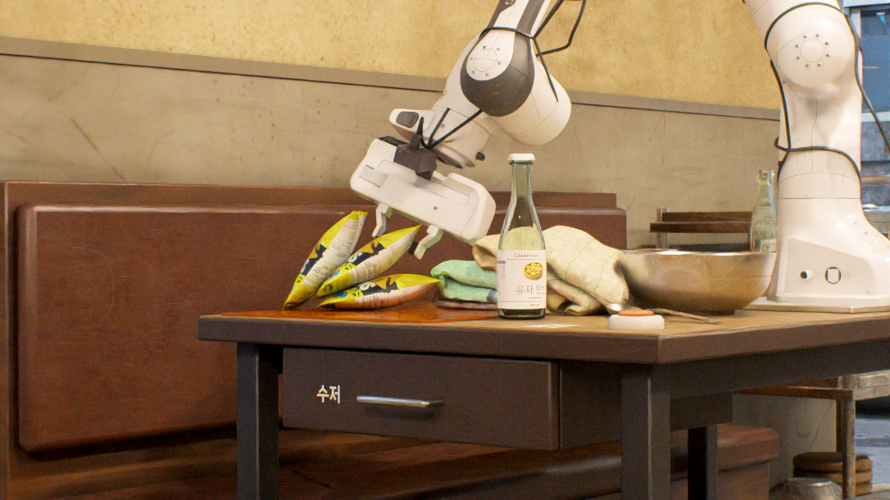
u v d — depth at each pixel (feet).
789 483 12.421
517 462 9.796
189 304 9.110
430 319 7.132
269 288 9.539
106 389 8.706
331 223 9.900
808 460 13.080
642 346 6.331
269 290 9.540
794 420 14.436
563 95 7.965
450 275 7.930
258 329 7.499
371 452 10.338
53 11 8.844
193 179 9.530
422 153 7.830
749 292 7.506
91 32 9.023
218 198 9.425
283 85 10.037
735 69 13.746
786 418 14.338
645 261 7.500
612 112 12.482
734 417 13.733
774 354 7.188
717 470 10.552
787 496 12.290
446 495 8.924
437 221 7.978
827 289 8.082
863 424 25.313
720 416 7.515
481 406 6.802
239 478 7.739
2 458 8.439
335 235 7.844
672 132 13.062
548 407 6.609
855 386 11.739
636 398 6.486
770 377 7.164
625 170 12.606
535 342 6.618
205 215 9.191
